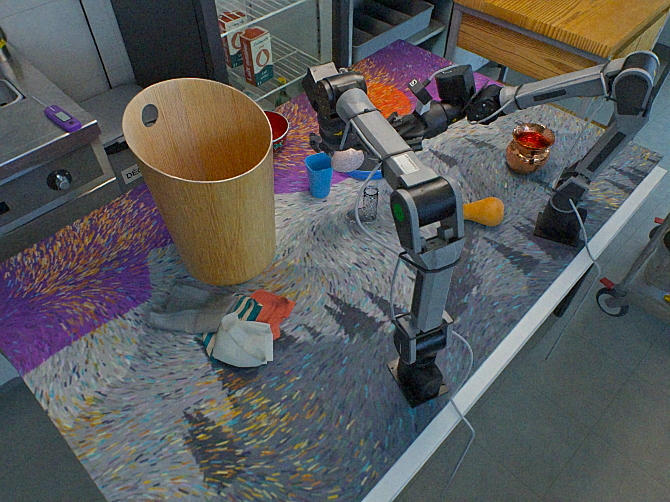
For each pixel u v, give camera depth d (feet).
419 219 2.300
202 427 3.073
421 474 5.314
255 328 3.375
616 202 4.267
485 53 5.524
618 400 5.813
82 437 3.040
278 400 3.179
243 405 3.160
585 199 4.292
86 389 3.234
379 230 4.084
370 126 2.594
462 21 5.503
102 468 2.925
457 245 2.406
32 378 3.285
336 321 3.543
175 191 2.976
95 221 4.169
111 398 3.195
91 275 3.815
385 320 3.546
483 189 4.378
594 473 5.308
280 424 3.082
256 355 3.268
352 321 3.542
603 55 4.580
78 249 3.979
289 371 3.304
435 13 7.959
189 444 3.009
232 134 3.633
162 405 3.163
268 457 2.958
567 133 4.862
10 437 5.591
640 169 4.528
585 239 3.817
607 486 5.226
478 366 3.317
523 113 5.071
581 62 4.871
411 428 3.061
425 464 5.378
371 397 3.187
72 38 6.110
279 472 2.904
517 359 6.151
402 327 2.827
